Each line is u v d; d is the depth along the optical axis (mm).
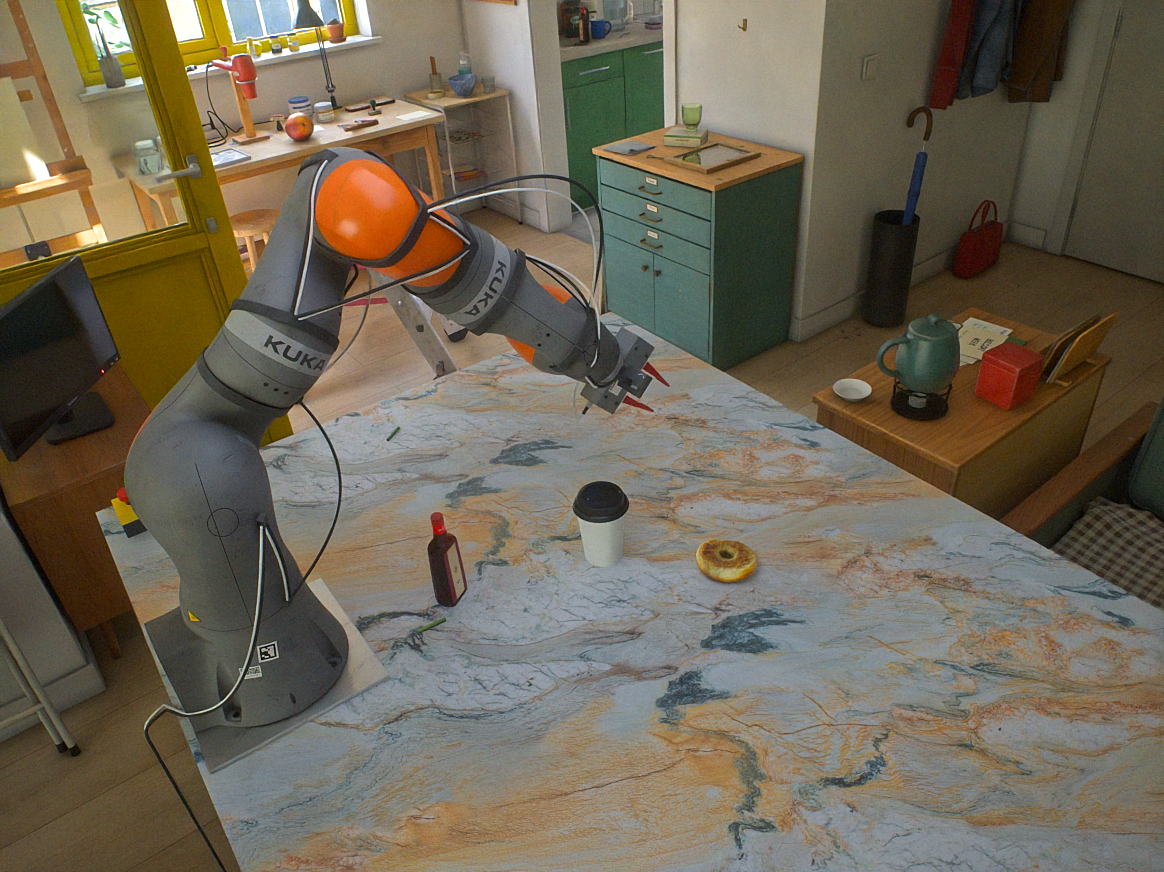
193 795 2024
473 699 1282
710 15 3329
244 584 1141
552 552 1539
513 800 1141
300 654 1258
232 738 1237
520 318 1256
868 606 1387
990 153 3986
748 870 1043
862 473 1672
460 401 1980
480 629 1397
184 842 1924
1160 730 1161
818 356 3541
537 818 1117
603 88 4749
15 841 1943
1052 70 3680
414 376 3605
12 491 2051
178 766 2093
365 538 1601
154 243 2694
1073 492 1844
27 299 2091
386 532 1612
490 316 1234
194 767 2088
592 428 1856
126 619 2523
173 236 2717
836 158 3298
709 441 1791
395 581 1502
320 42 4201
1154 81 3595
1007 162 4118
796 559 1487
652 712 1244
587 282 4270
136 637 2460
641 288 3584
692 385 1977
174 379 2938
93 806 2011
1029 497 1840
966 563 1452
